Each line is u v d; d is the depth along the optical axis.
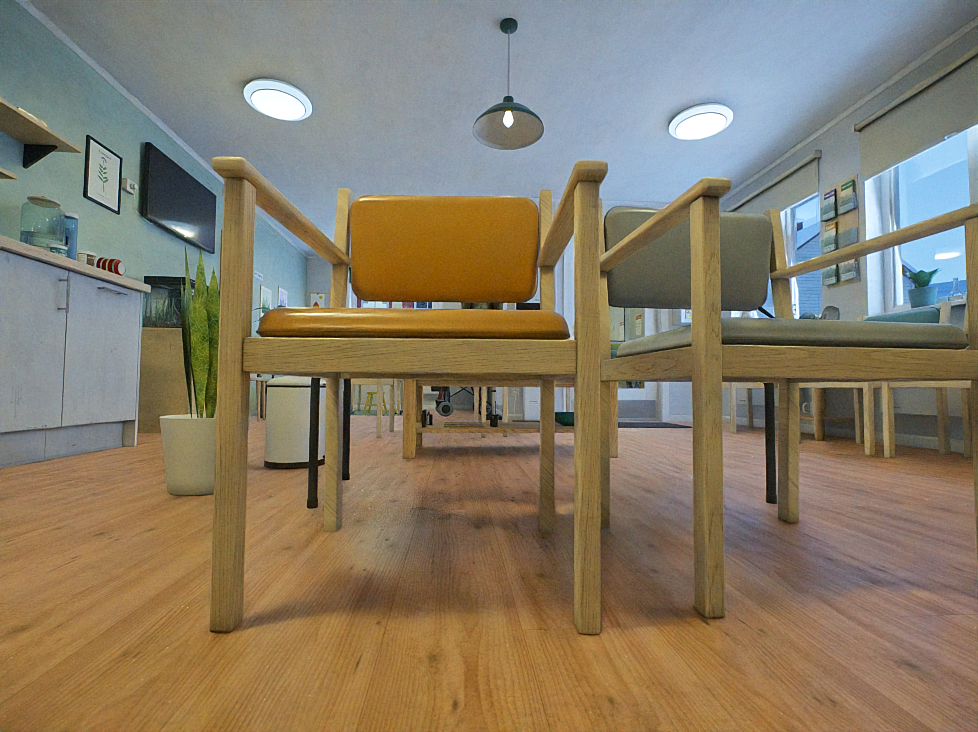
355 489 1.547
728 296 1.241
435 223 1.134
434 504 1.356
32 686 0.523
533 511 1.287
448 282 1.148
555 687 0.528
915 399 2.823
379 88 3.202
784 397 1.215
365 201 1.137
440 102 3.353
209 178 4.395
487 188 4.788
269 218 5.690
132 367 2.564
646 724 0.471
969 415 2.409
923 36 2.695
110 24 2.654
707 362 0.704
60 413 2.099
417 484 1.635
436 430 2.267
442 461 2.153
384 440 2.993
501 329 0.667
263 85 3.096
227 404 0.652
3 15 2.390
